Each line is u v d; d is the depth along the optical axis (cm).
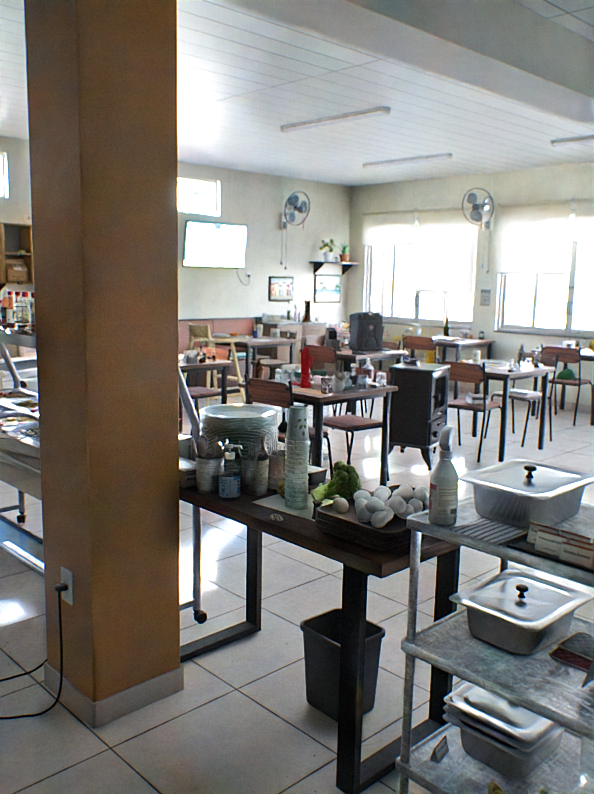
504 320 956.3
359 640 210.1
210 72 500.8
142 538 253.4
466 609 204.9
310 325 1027.2
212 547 417.0
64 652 261.6
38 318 250.9
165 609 264.1
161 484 255.9
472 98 557.7
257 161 888.0
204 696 269.6
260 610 318.0
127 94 228.2
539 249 898.5
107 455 239.8
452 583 240.8
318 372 540.8
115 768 229.5
